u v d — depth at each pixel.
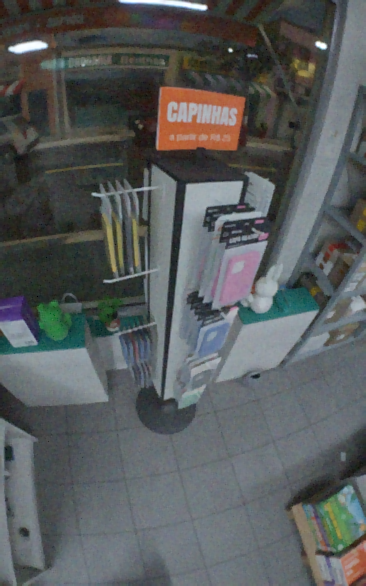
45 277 2.368
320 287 1.486
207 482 1.219
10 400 1.436
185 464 1.300
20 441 1.158
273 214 1.921
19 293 2.177
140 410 1.529
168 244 0.564
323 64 0.703
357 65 0.649
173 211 0.492
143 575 0.752
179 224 0.496
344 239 1.524
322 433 1.435
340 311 1.505
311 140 0.980
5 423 0.954
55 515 0.950
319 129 0.931
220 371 1.603
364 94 0.725
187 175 0.445
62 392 1.346
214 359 0.804
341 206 1.279
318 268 1.412
